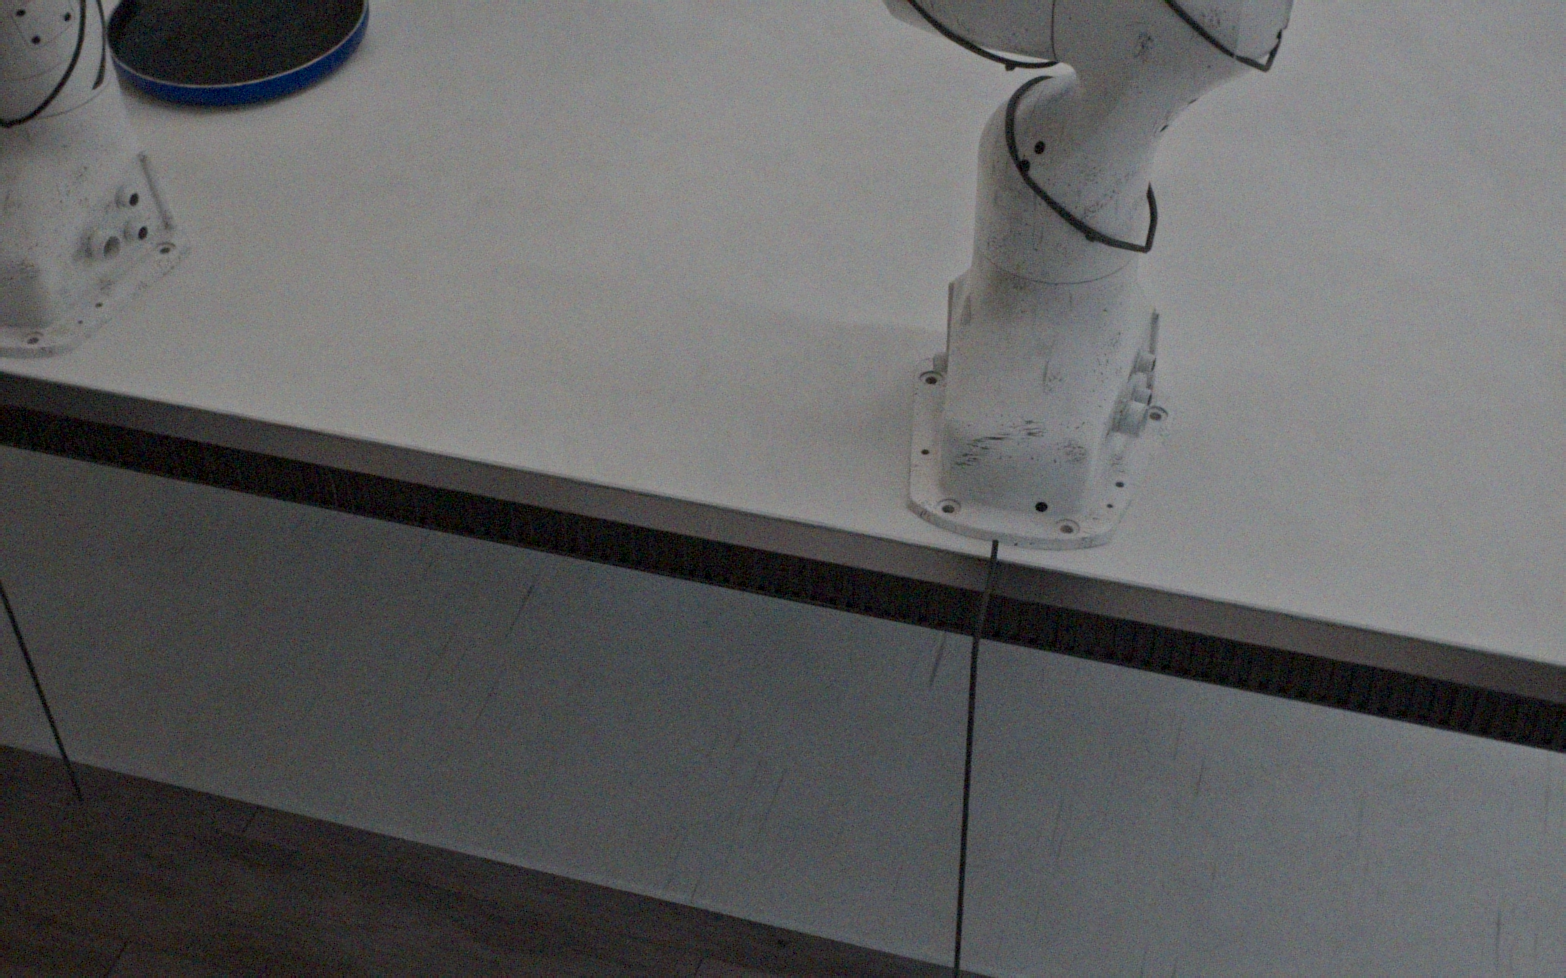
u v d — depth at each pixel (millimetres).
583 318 1601
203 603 2143
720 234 1673
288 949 2119
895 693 2027
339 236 1687
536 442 1501
